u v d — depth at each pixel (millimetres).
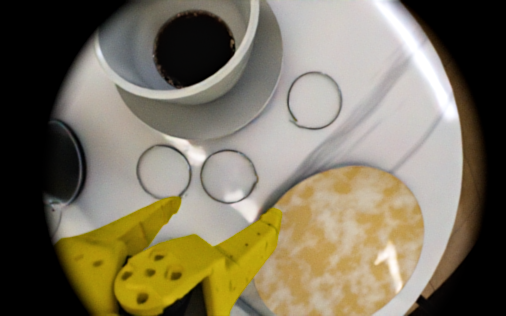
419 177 191
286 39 157
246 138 170
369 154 182
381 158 184
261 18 139
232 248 80
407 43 164
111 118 157
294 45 158
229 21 131
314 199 173
